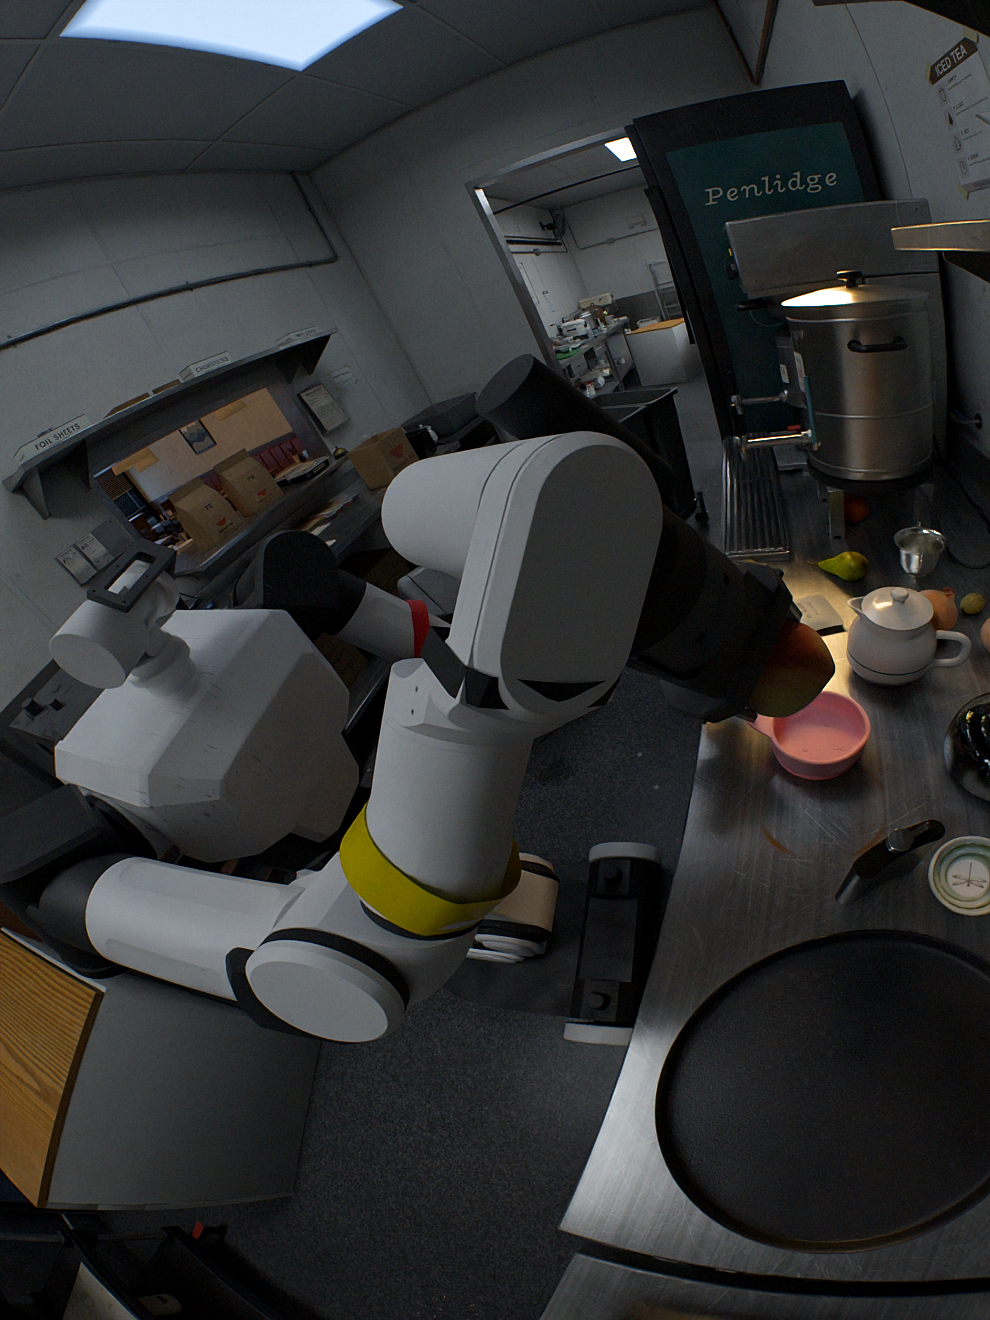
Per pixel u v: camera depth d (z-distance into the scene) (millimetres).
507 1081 890
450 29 1055
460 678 150
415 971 191
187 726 341
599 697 174
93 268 1302
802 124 688
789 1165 206
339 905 205
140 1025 656
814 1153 208
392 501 218
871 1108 224
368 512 2132
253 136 1478
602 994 882
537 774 1731
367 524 2074
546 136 1860
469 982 1030
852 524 889
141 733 331
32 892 210
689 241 1033
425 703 168
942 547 661
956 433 881
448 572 217
